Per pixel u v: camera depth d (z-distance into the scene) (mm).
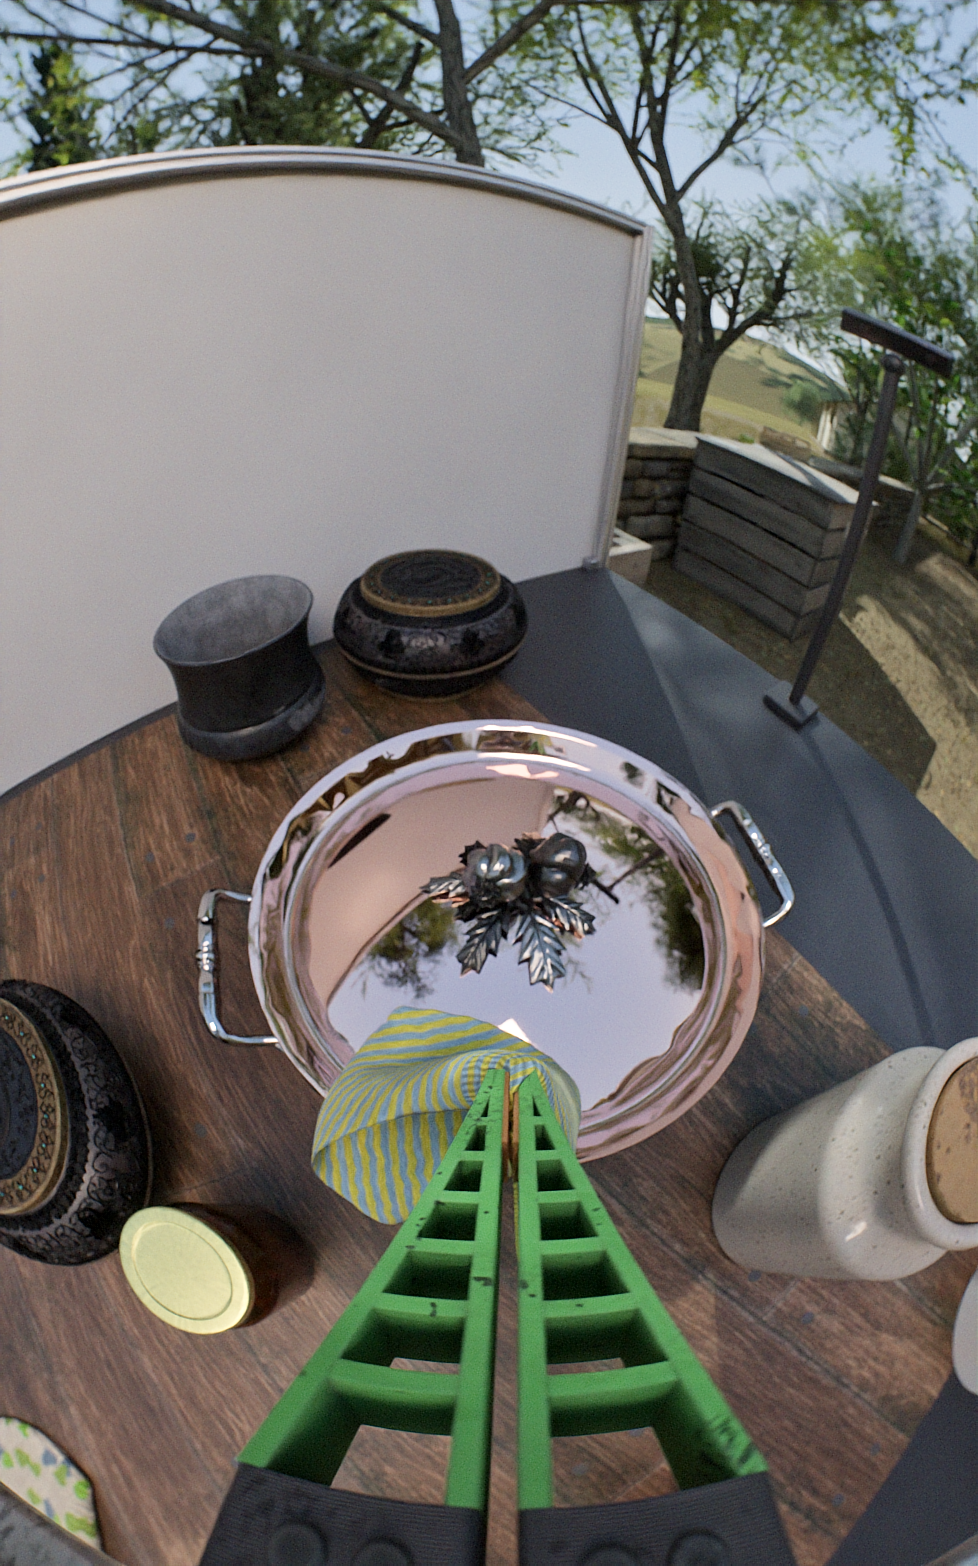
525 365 513
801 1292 159
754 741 548
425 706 542
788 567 2179
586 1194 60
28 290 136
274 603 471
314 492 486
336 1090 193
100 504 335
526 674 593
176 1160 216
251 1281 114
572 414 603
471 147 1154
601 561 797
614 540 1372
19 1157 113
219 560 465
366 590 490
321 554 541
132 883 363
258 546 485
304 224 251
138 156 100
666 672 621
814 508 1910
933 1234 79
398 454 514
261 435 405
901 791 513
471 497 610
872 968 354
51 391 222
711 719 567
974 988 322
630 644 656
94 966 302
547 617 684
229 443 389
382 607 481
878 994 335
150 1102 241
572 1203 59
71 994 279
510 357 495
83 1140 146
